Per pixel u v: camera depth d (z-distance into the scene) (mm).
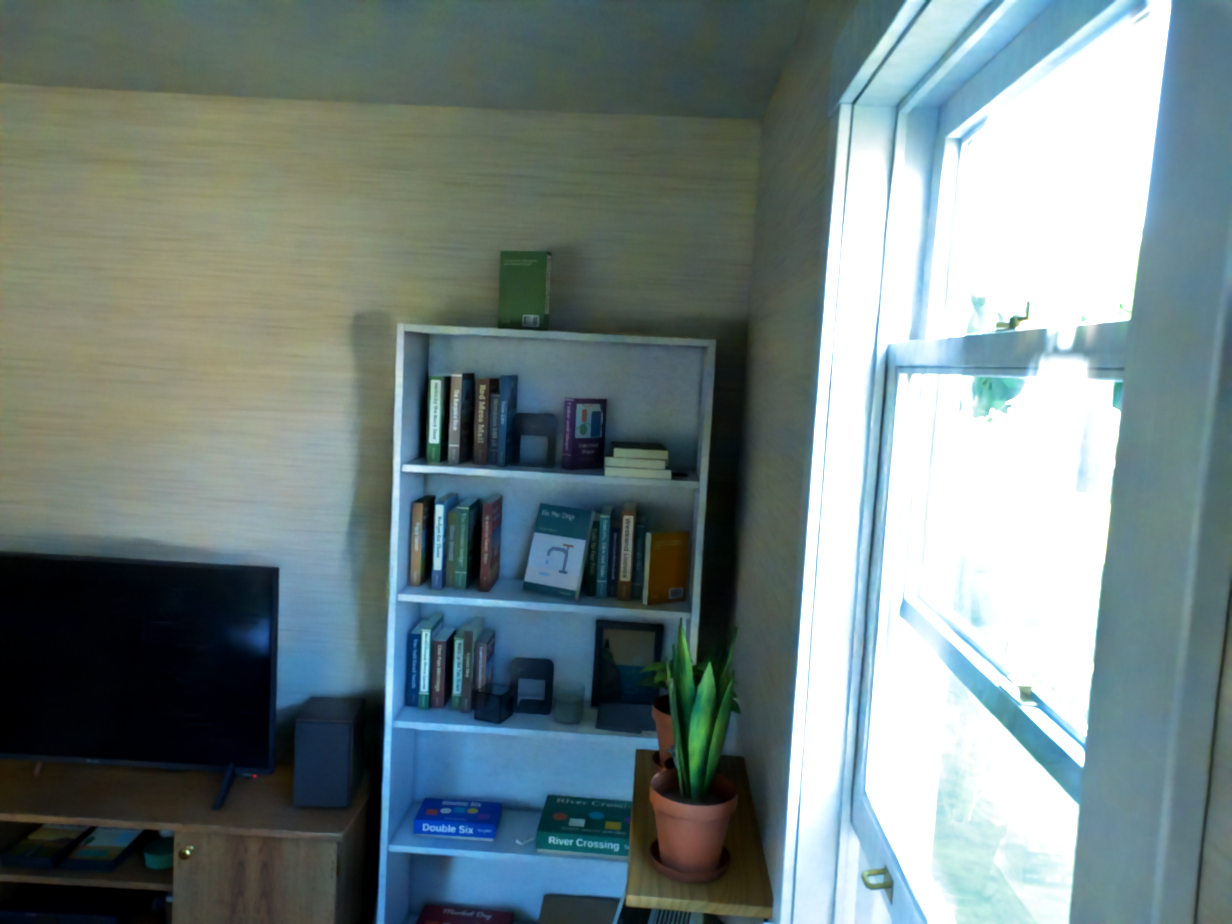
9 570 2619
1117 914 436
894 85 1187
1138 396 440
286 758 2893
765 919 1653
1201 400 390
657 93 2433
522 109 2659
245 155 2720
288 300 2754
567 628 2772
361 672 2853
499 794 2833
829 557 1344
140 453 2823
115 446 2825
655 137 2654
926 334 1262
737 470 2733
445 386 2592
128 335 2790
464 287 2723
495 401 2577
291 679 2867
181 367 2791
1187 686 396
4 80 2705
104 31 2209
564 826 2626
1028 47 964
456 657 2647
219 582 2591
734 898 1586
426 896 2877
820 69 1606
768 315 2173
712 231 2671
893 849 1159
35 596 2622
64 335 2800
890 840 1178
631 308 2704
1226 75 389
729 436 2725
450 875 2866
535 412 2715
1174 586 402
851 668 1350
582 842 2587
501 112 2670
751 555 2238
